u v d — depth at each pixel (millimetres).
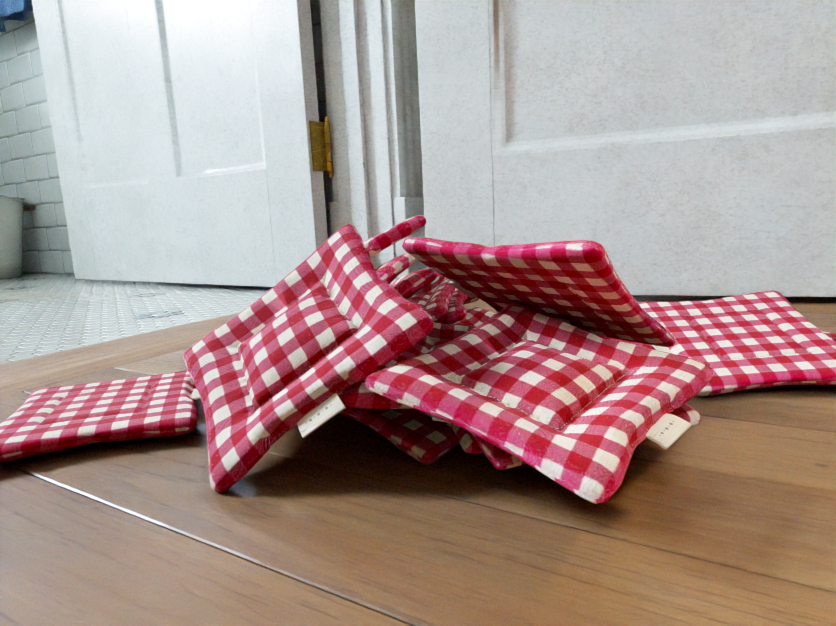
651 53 748
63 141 1457
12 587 220
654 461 302
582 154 793
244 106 1092
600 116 785
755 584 201
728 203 737
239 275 1171
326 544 238
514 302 379
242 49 1068
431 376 279
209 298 1064
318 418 287
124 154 1338
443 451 313
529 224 839
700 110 739
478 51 821
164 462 330
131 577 223
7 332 797
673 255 773
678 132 749
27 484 310
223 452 293
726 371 400
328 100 1033
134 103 1282
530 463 228
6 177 1963
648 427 253
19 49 1778
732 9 706
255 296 1067
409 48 989
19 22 1752
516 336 339
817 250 710
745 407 373
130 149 1321
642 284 795
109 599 210
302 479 300
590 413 258
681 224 762
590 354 318
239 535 249
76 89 1401
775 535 230
